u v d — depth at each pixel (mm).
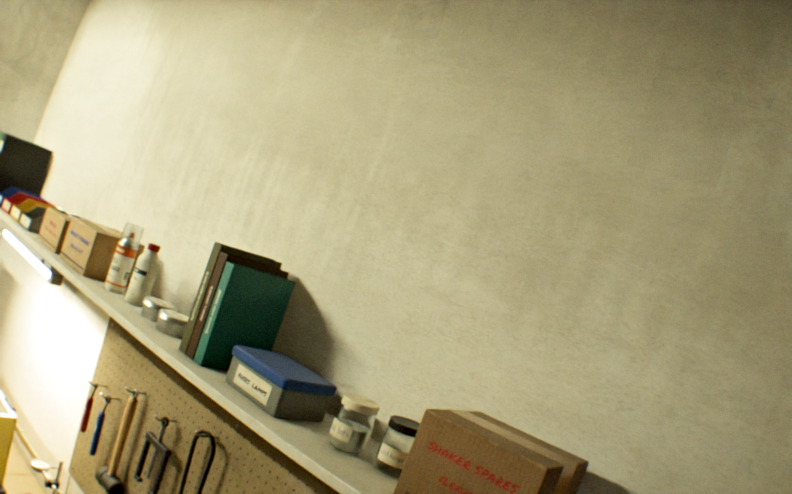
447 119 1231
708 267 876
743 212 861
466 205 1158
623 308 942
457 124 1213
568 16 1118
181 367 1165
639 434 880
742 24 914
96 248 1589
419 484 845
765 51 884
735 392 812
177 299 1629
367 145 1342
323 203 1380
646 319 916
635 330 922
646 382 893
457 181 1183
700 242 892
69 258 1651
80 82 2441
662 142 961
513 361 1031
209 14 1898
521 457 774
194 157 1736
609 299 959
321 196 1388
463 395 1071
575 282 999
